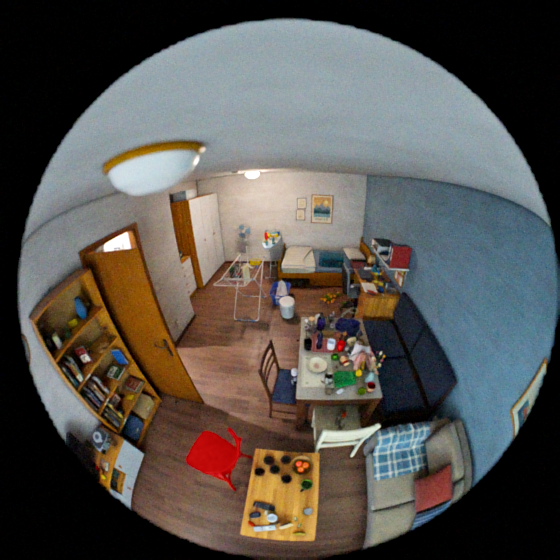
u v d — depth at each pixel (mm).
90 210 1357
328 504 1228
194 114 244
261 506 994
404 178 2625
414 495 884
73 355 1119
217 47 72
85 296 1405
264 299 4357
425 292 2267
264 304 4199
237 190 5012
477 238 1286
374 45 61
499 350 967
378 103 207
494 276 1097
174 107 190
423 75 85
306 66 126
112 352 1628
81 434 910
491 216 1058
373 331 2784
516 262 831
